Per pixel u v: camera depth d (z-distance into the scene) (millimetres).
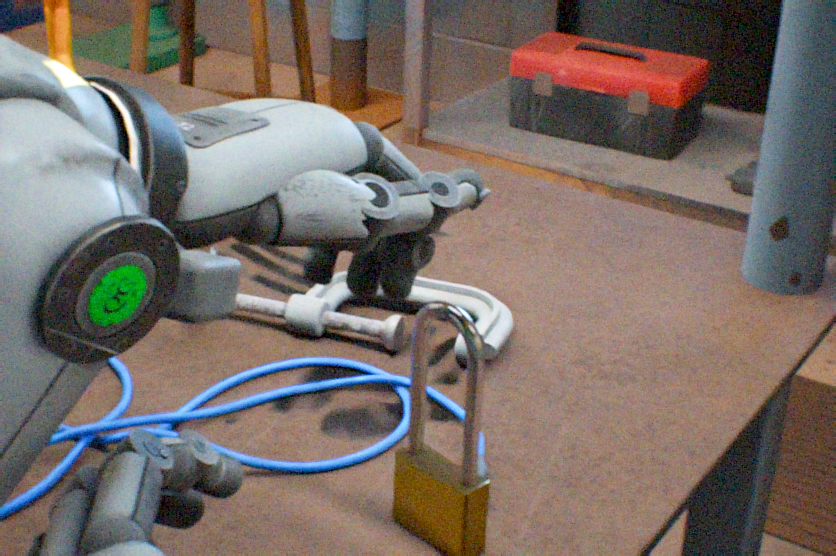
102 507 379
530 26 3583
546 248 986
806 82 866
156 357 825
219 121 491
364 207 505
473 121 3087
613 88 2889
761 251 928
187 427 756
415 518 670
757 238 929
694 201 2717
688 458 745
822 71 859
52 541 391
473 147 2968
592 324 882
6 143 348
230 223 473
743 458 997
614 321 887
